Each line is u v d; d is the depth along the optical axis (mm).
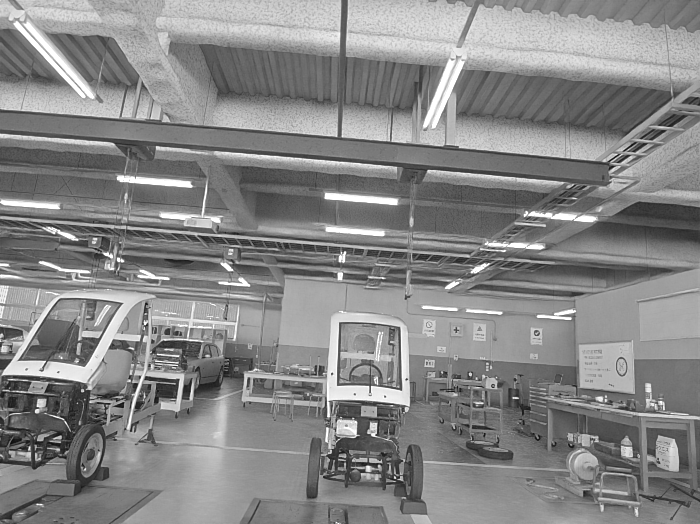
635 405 5107
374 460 4150
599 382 8889
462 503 3992
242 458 5076
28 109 6648
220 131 5356
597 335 9119
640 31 4855
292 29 4566
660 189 6512
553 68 4696
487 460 6010
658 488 5015
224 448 5523
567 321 16654
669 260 10633
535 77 5915
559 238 9235
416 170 5537
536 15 4836
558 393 7649
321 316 16313
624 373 8143
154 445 5311
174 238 11226
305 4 4737
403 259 11550
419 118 5668
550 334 16531
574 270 14731
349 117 6828
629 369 8014
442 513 3676
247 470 4571
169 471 4288
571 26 4815
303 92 6675
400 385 4120
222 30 4548
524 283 14418
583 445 6530
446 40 4700
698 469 6291
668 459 5083
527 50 4653
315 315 16311
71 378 3699
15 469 3885
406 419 9935
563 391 7594
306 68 6090
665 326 7213
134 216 10296
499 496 4298
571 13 4857
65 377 3692
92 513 3059
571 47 4767
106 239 11809
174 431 6362
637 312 7948
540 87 6176
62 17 4490
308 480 3682
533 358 16329
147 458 4709
